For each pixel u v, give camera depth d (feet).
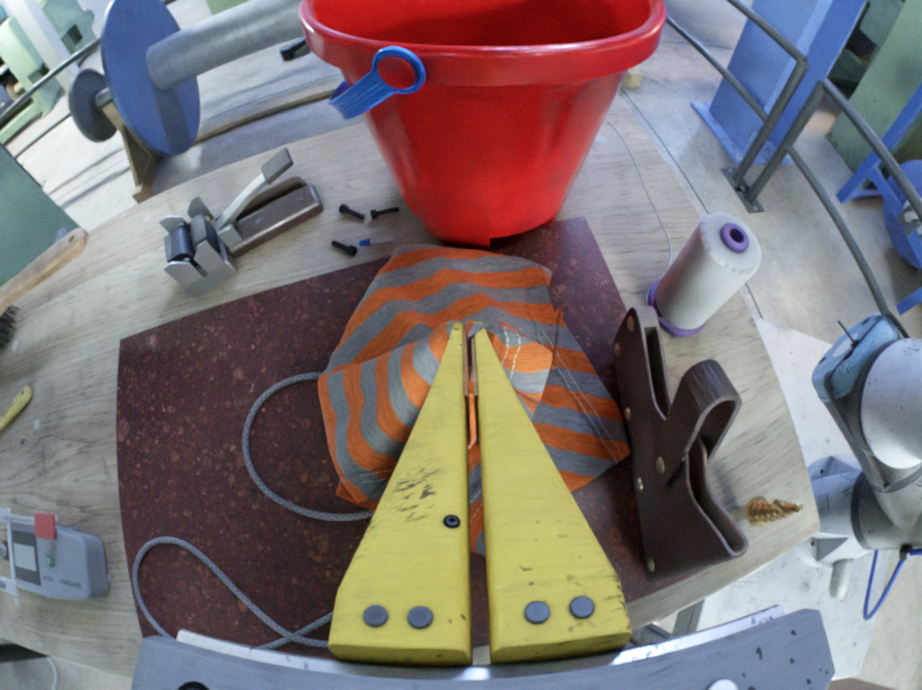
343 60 0.508
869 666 2.144
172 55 3.559
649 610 0.724
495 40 0.920
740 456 0.825
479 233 0.957
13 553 0.681
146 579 0.768
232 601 0.759
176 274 0.921
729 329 0.936
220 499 0.845
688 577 0.738
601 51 0.453
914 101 2.299
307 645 0.725
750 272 0.669
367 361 0.798
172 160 5.043
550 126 0.623
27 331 1.059
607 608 0.205
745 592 1.036
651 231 1.045
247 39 3.770
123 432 0.908
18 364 1.012
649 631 1.350
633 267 1.007
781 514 0.601
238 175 1.201
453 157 0.695
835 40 2.686
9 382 0.988
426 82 0.493
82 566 0.693
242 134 5.062
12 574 0.665
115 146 5.468
